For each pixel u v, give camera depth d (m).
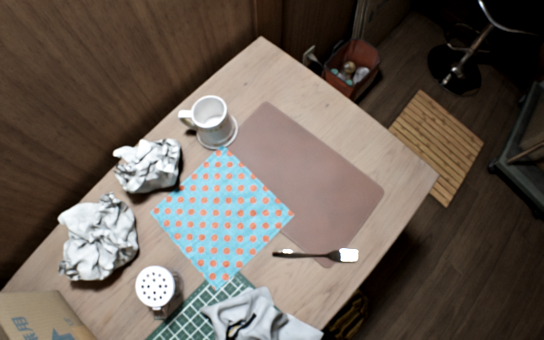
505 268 1.297
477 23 1.845
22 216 0.597
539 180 1.260
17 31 0.352
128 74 0.609
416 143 1.519
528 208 1.394
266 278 0.631
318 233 0.658
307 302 0.612
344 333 1.227
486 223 1.381
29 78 0.421
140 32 0.555
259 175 0.704
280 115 0.754
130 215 0.645
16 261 0.663
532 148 1.099
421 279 1.309
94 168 0.720
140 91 0.676
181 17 0.612
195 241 0.659
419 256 1.346
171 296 0.534
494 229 1.368
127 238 0.622
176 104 0.829
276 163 0.713
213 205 0.685
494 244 1.343
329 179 0.697
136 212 0.684
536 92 1.438
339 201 0.680
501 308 1.230
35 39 0.386
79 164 0.664
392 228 0.658
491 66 1.714
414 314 1.256
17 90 0.415
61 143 0.575
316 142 0.728
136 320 0.602
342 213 0.671
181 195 0.694
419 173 0.699
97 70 0.534
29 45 0.384
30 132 0.490
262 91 0.781
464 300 1.261
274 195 0.688
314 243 0.651
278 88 0.783
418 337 1.218
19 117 0.449
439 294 1.280
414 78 1.676
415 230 1.389
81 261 0.561
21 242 0.642
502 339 1.176
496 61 1.729
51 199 0.652
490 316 1.222
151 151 0.625
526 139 1.268
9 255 0.627
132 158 0.626
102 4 0.443
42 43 0.401
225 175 0.705
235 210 0.680
